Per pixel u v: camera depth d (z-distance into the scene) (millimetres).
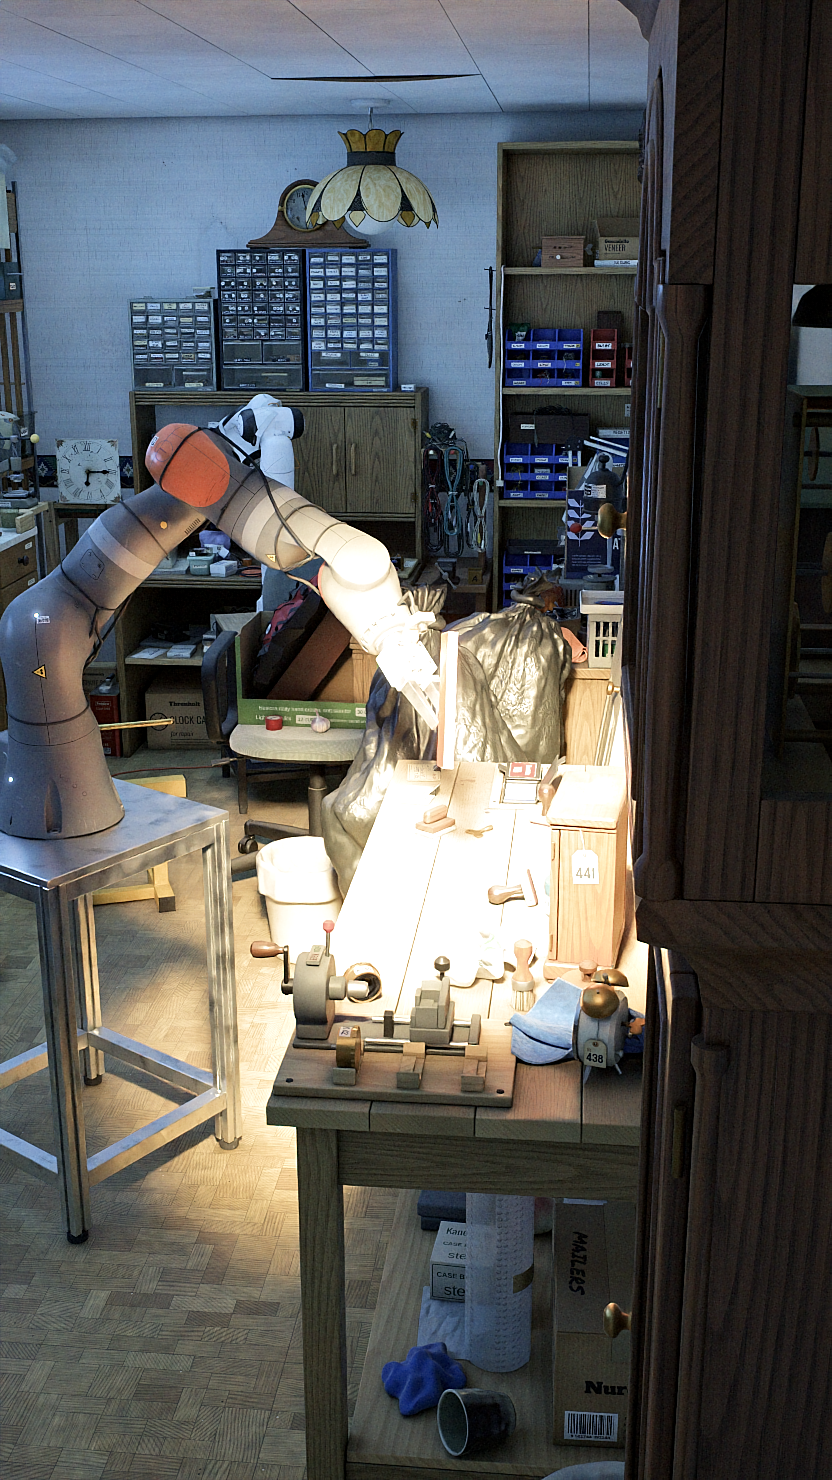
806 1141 855
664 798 755
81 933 3316
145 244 5777
